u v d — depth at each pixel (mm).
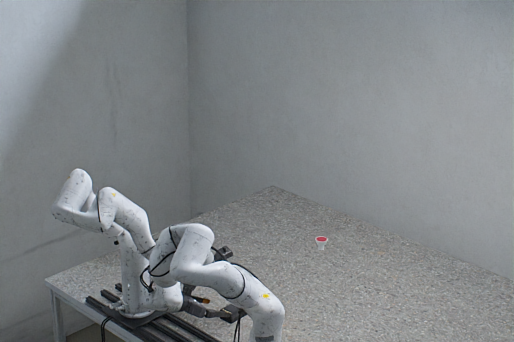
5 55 3839
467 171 3570
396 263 3476
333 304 3190
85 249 4480
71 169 4272
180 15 4489
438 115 3594
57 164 4204
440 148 3632
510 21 3252
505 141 3408
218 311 2952
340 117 3971
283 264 3458
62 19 3994
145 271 2725
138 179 4603
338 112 3971
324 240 3532
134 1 4255
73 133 4219
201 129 4688
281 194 4065
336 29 3845
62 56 4051
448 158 3618
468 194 3598
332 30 3863
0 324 4232
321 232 3715
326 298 3227
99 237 4524
